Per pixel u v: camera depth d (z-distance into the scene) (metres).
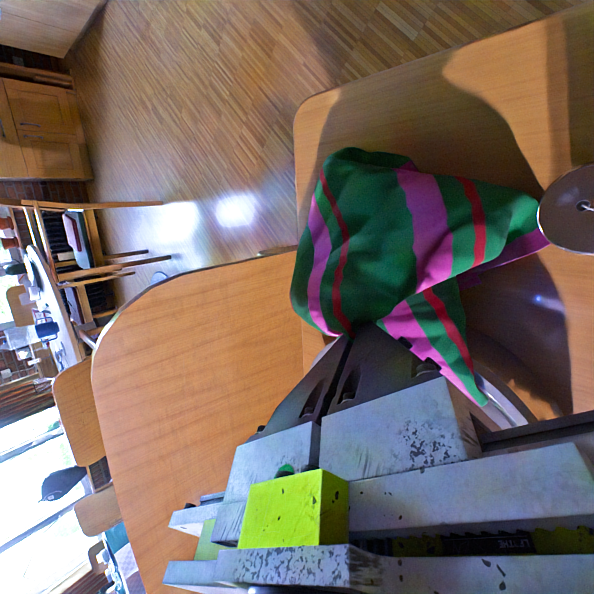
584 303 0.138
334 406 0.103
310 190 0.230
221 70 1.352
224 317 0.295
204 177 1.640
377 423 0.083
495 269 0.159
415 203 0.153
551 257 0.142
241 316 0.307
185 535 0.334
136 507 0.299
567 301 0.142
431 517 0.060
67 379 1.138
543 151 0.135
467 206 0.136
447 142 0.160
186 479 0.327
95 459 1.252
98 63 2.248
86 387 1.181
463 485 0.060
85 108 2.659
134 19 1.757
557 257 0.141
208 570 0.095
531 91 0.134
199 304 0.271
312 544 0.064
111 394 0.255
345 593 0.061
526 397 0.139
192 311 0.270
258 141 1.296
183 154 1.732
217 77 1.381
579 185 0.085
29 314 2.598
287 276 0.321
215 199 1.617
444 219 0.138
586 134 0.125
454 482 0.061
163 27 1.579
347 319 0.145
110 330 0.233
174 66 1.592
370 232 0.172
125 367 0.253
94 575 3.738
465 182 0.144
